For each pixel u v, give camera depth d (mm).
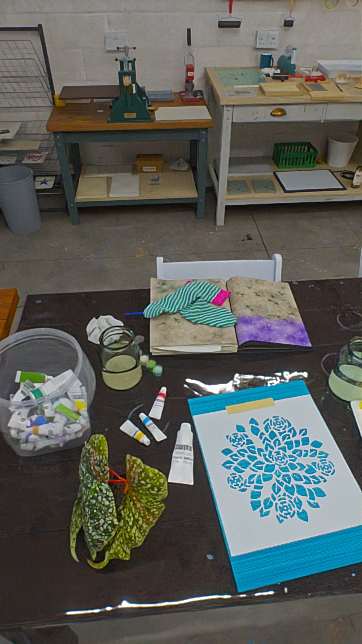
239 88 2638
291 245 2934
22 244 2926
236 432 979
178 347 1138
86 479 724
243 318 1204
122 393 1067
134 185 3098
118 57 2947
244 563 779
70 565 780
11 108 3110
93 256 2825
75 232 3044
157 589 753
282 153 3241
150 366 1112
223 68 3004
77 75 3001
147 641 1310
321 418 1008
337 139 3381
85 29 2819
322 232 3061
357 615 1362
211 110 3161
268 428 988
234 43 2950
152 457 939
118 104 2568
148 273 2691
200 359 1152
